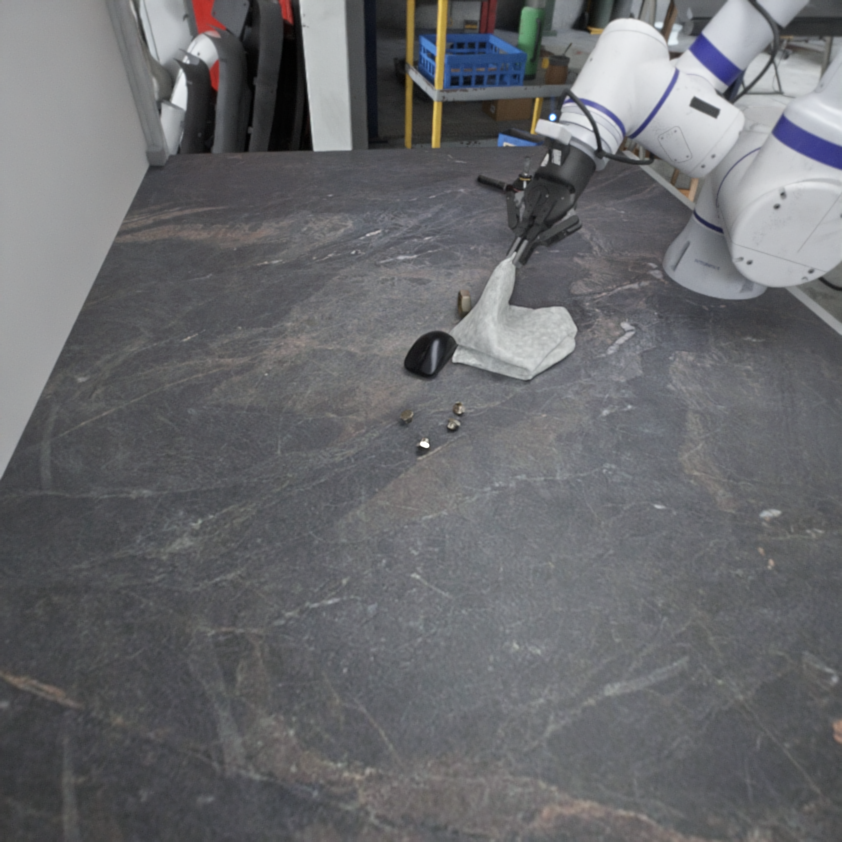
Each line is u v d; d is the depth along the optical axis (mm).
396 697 514
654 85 742
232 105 2190
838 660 553
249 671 526
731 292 1029
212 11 2291
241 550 620
